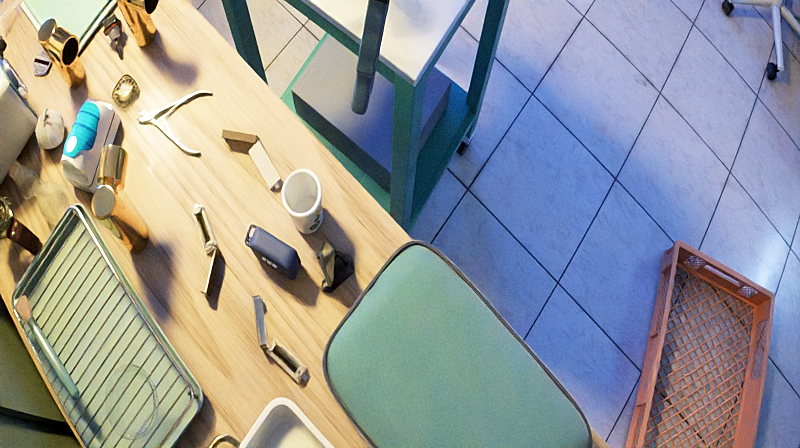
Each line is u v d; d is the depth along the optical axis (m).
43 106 0.737
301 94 1.292
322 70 1.311
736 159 1.682
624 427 1.440
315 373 0.663
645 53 1.764
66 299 0.660
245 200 0.715
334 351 0.603
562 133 1.662
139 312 0.632
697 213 1.620
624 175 1.638
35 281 0.660
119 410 0.629
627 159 1.653
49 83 0.748
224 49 0.772
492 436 0.581
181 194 0.712
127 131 0.732
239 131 0.739
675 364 1.491
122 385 0.638
